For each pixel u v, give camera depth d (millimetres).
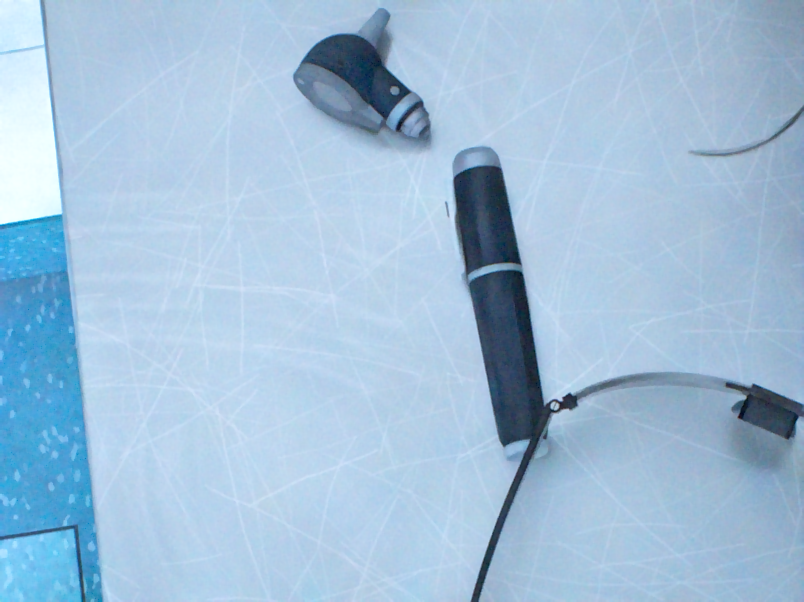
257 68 748
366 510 714
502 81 736
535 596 701
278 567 714
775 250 712
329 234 733
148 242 741
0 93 1347
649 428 706
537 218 725
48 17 762
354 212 734
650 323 713
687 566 696
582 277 719
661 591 696
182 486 724
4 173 1487
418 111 723
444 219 729
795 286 709
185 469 724
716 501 699
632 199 722
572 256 721
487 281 701
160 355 733
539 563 703
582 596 699
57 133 754
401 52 742
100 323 738
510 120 733
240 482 721
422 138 735
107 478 727
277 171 740
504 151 731
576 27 736
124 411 731
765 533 695
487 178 707
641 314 714
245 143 744
